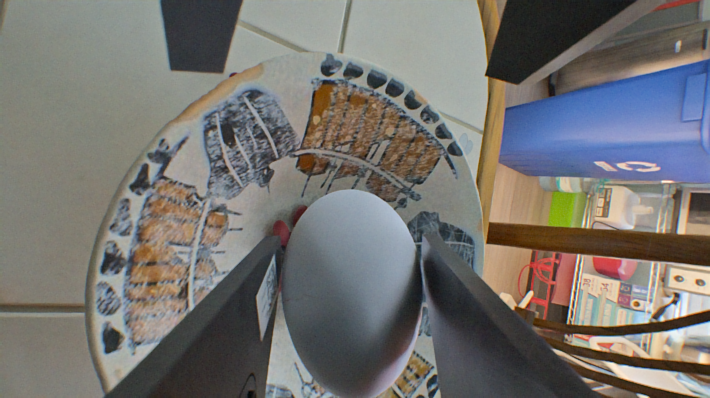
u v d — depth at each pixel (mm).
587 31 72
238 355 66
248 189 214
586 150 1207
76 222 207
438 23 361
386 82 230
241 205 215
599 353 442
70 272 206
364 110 234
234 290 64
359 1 308
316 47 287
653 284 1886
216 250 205
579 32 73
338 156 248
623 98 1116
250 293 74
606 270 1787
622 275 1756
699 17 1685
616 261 1729
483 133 412
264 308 84
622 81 1134
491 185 421
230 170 195
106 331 152
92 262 148
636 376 1199
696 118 942
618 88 1135
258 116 193
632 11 68
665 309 1512
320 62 202
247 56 257
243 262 81
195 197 182
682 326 401
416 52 347
